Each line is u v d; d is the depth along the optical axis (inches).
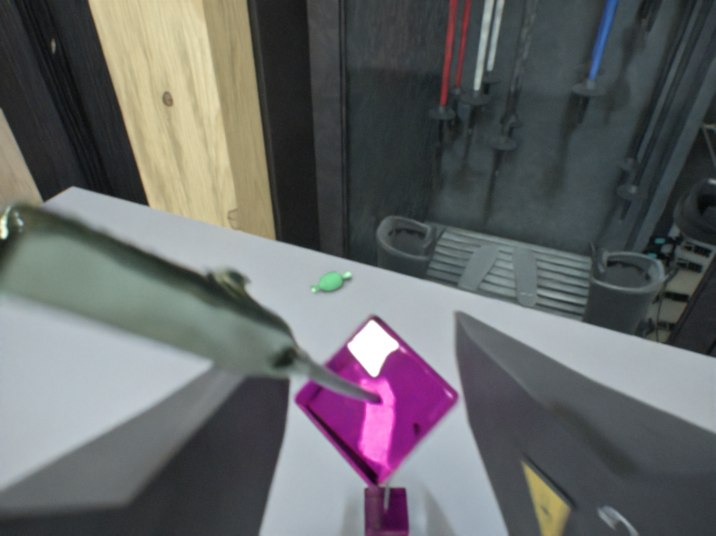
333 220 33.07
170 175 29.44
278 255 19.73
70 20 27.54
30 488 2.00
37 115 30.10
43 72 28.27
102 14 24.61
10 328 16.53
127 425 2.46
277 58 28.80
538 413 2.44
